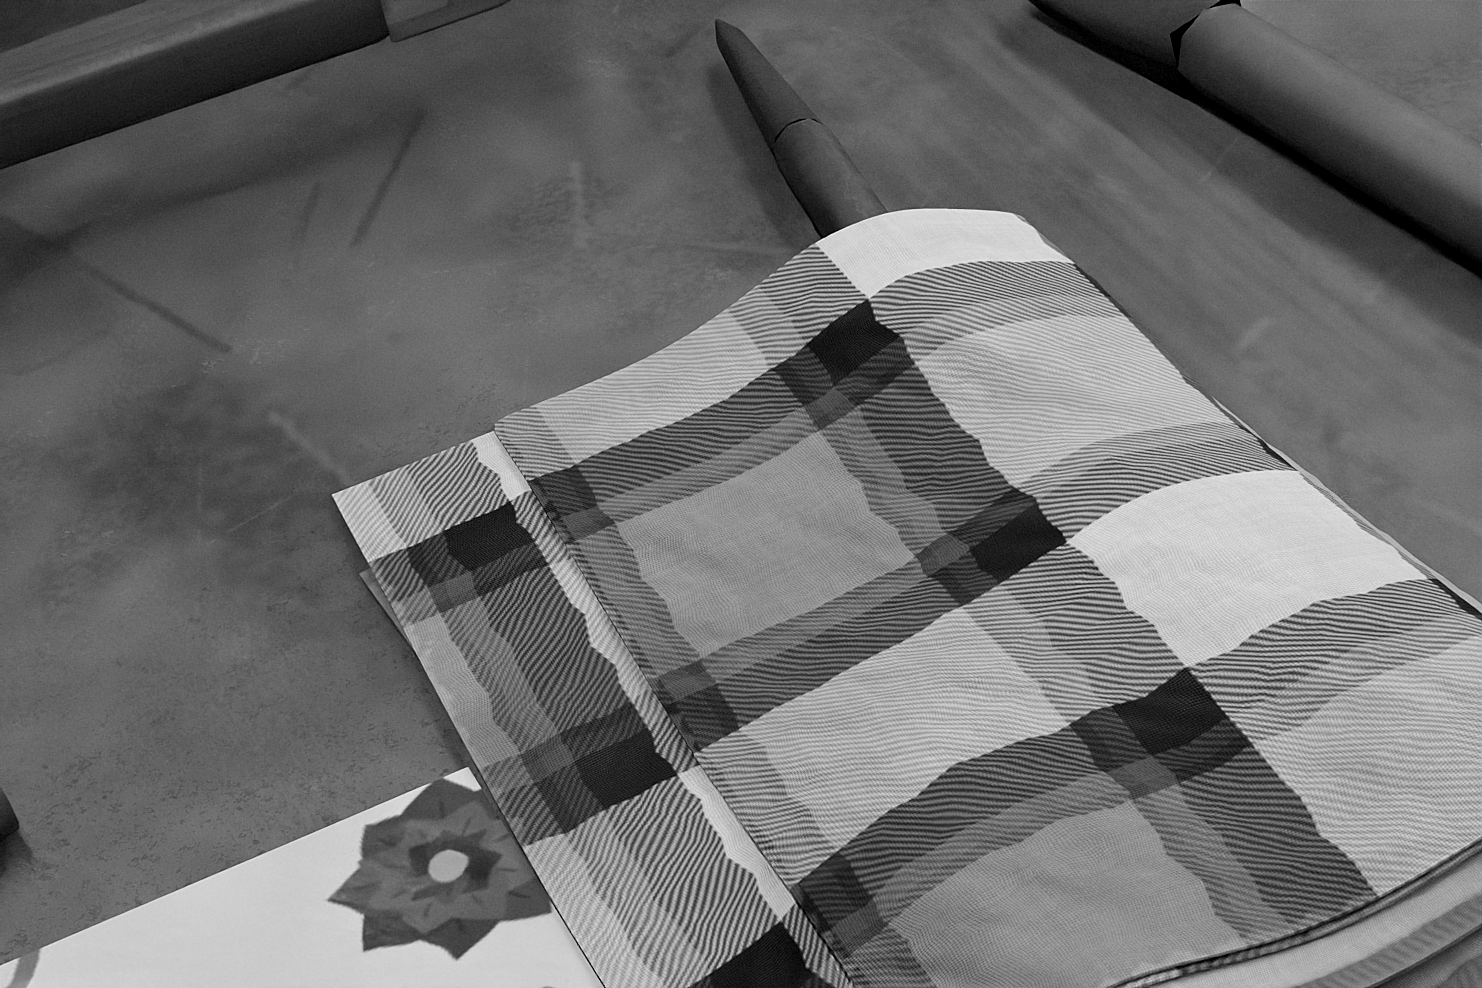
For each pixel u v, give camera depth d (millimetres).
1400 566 471
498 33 663
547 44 656
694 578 515
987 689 467
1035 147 599
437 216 615
